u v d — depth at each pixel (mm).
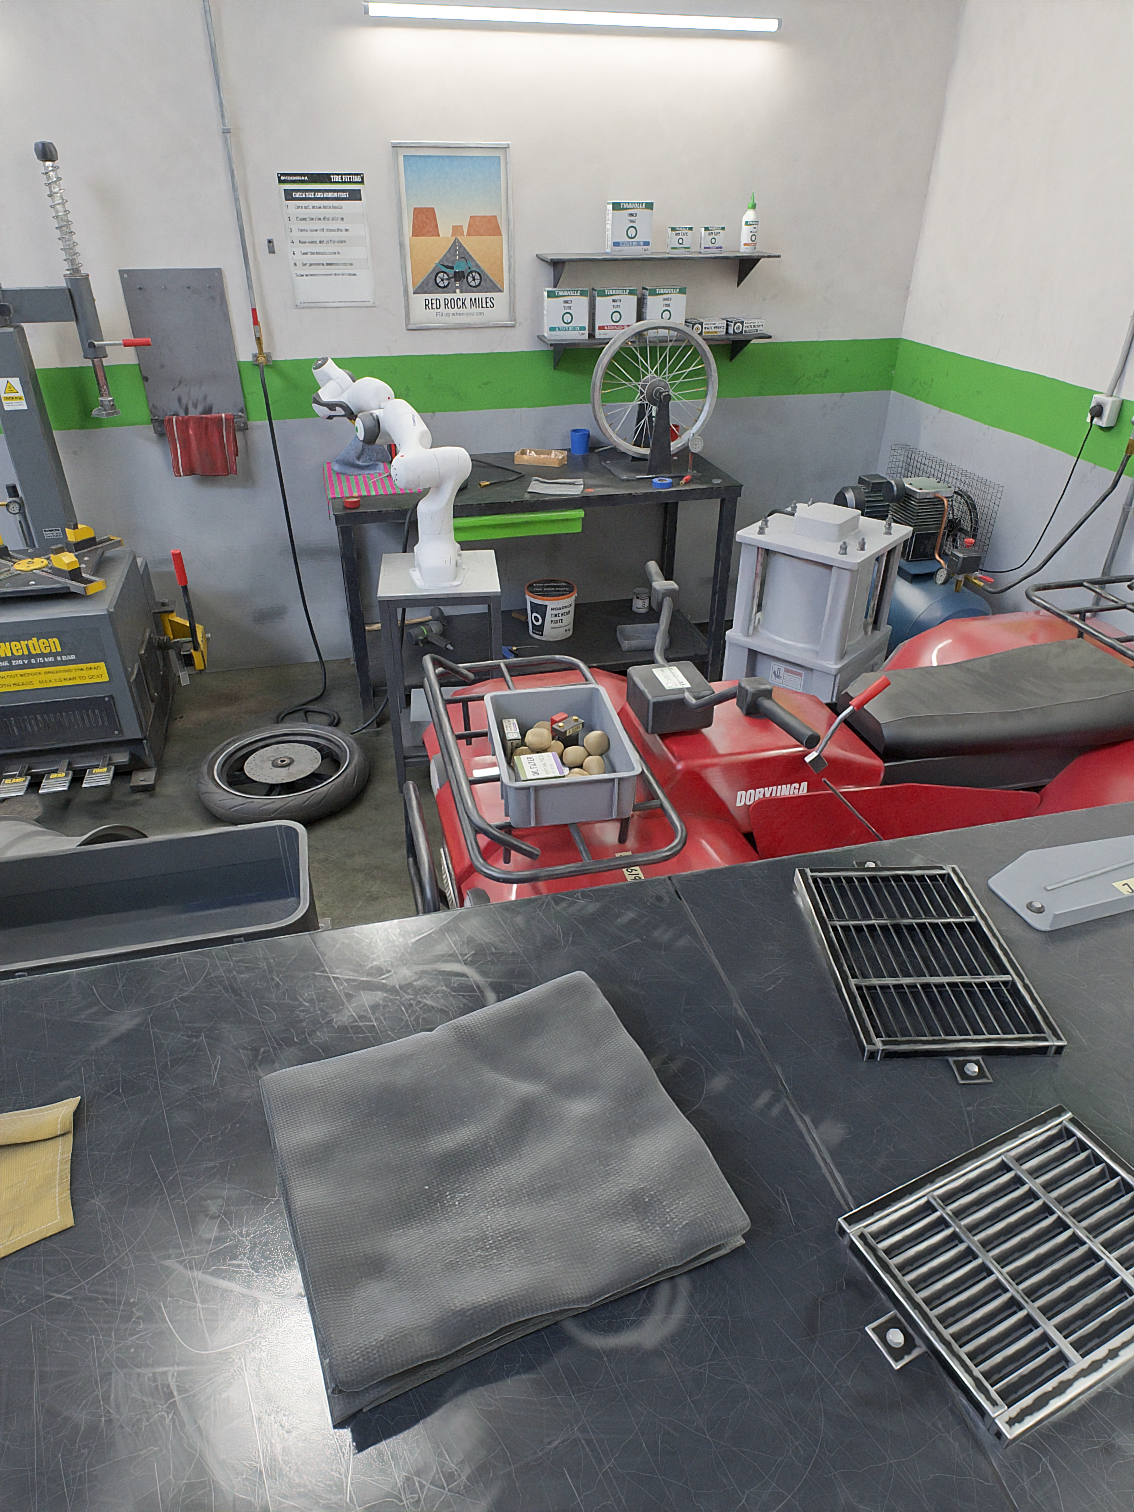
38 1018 822
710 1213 632
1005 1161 695
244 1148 714
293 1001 840
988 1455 547
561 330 3584
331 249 3378
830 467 4307
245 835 1795
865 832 1986
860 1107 748
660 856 1573
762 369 3993
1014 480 3510
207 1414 562
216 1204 676
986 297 3529
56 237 3170
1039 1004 820
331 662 4181
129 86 3013
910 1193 668
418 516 2958
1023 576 3191
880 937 914
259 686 3984
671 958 889
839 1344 597
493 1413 563
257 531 3834
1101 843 1039
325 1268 604
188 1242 652
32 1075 771
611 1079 733
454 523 3301
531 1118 713
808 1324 607
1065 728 1976
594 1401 569
